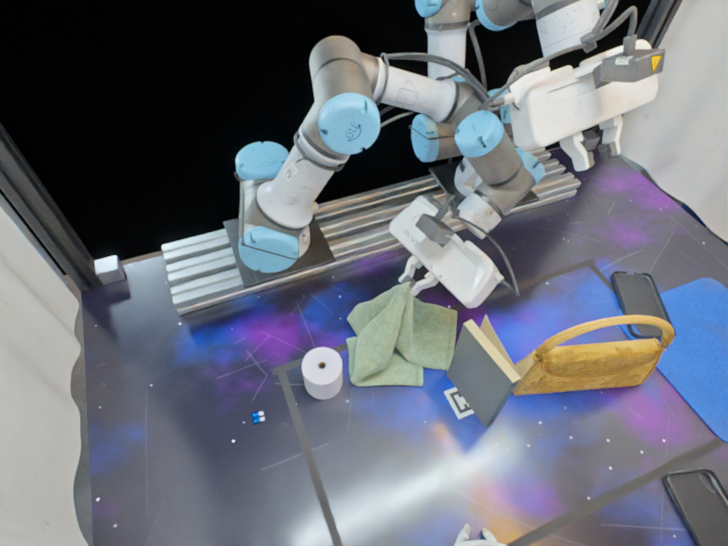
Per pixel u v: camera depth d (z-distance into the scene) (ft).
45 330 2.427
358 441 2.437
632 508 2.271
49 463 2.111
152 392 2.582
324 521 2.204
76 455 2.339
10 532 1.598
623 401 2.607
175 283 2.932
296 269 2.945
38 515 1.872
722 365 2.749
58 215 2.627
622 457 2.419
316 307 2.952
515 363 2.737
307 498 2.264
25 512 1.788
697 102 3.323
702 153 3.368
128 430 2.451
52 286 2.650
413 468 2.360
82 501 4.686
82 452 4.975
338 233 3.182
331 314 2.922
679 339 2.852
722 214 3.344
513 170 2.217
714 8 3.039
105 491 2.268
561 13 1.702
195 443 2.415
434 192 3.449
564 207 3.570
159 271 3.105
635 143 3.847
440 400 2.586
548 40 1.771
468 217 2.335
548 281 3.121
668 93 3.479
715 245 3.355
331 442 2.431
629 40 1.577
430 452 2.410
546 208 3.559
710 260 3.266
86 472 4.853
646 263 3.237
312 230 3.157
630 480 2.350
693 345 2.828
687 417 2.560
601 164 3.900
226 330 2.835
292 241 2.323
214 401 2.556
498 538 2.177
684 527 2.227
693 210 3.575
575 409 2.572
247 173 2.499
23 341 2.235
